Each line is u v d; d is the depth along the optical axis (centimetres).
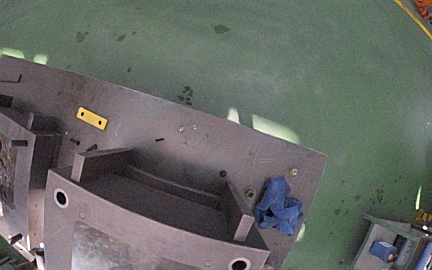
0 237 130.8
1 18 141.6
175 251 32.2
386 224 101.2
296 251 133.8
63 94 65.3
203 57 139.0
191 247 32.2
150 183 61.3
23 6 141.8
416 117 138.8
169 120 65.1
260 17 140.6
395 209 134.9
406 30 143.3
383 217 134.6
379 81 139.6
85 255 31.9
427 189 135.6
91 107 65.1
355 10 142.5
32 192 50.4
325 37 140.5
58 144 62.5
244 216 34.0
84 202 32.4
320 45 140.1
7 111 55.4
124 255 32.0
